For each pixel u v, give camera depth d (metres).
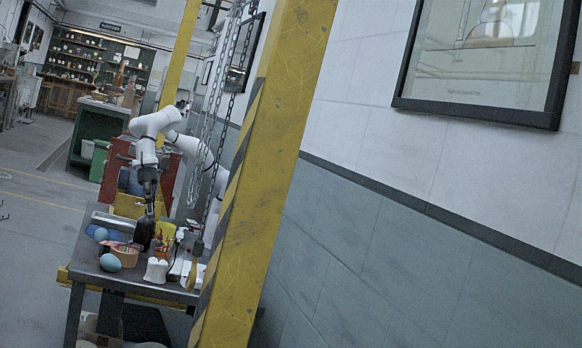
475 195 1.132
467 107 1.185
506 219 1.019
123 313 2.707
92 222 2.435
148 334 2.553
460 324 1.071
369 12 1.900
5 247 3.550
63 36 15.507
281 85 0.883
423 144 1.381
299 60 0.884
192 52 16.573
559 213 0.884
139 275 1.958
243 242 0.903
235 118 3.641
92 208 2.724
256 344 2.234
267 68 0.878
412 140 1.438
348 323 1.534
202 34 16.525
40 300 2.927
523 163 1.006
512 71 1.071
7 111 8.575
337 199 1.811
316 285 1.808
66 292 3.172
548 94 0.937
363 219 1.603
